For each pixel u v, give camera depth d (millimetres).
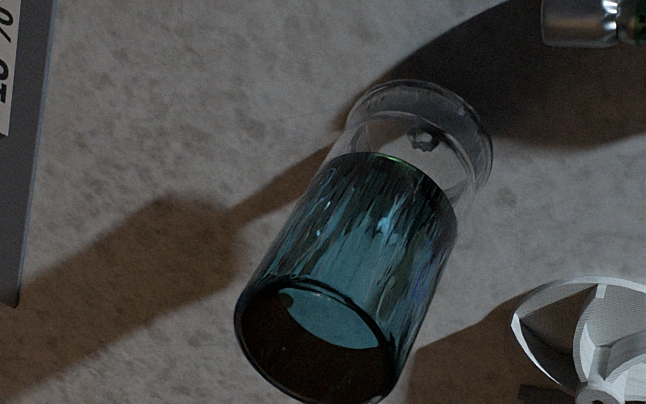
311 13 229
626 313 246
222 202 274
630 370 252
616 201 231
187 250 290
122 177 281
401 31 224
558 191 235
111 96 265
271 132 254
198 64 249
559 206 237
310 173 257
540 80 220
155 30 247
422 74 229
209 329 307
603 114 219
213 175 269
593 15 193
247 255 283
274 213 270
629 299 243
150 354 325
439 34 221
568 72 216
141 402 342
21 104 275
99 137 275
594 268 244
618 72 213
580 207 235
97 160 281
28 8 254
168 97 259
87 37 256
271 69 242
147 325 317
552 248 245
